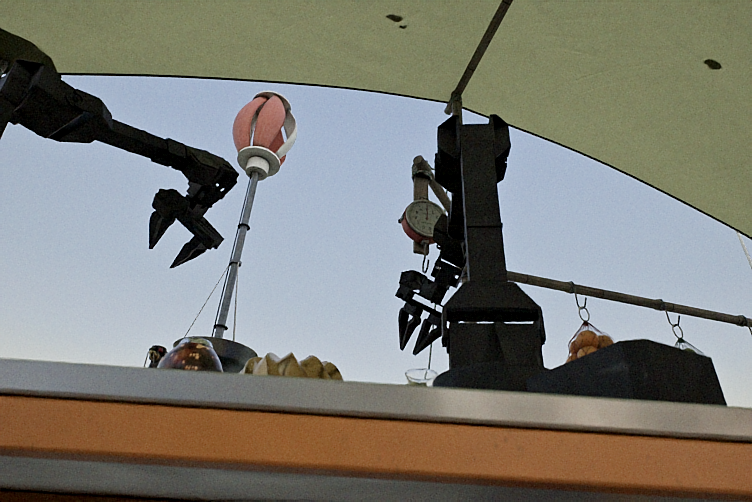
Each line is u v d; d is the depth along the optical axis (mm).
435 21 1952
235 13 1692
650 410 239
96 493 583
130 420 223
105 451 215
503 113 2342
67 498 589
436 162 713
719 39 1759
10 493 588
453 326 500
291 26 1791
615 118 2154
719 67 1838
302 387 234
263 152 3378
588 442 230
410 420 234
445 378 453
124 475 441
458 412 232
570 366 346
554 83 2129
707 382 315
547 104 2220
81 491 572
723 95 1918
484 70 2216
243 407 229
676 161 2218
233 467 227
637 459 227
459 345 489
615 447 229
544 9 1929
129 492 557
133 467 399
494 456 224
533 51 2063
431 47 2069
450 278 964
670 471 225
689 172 2241
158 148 789
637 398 294
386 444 224
